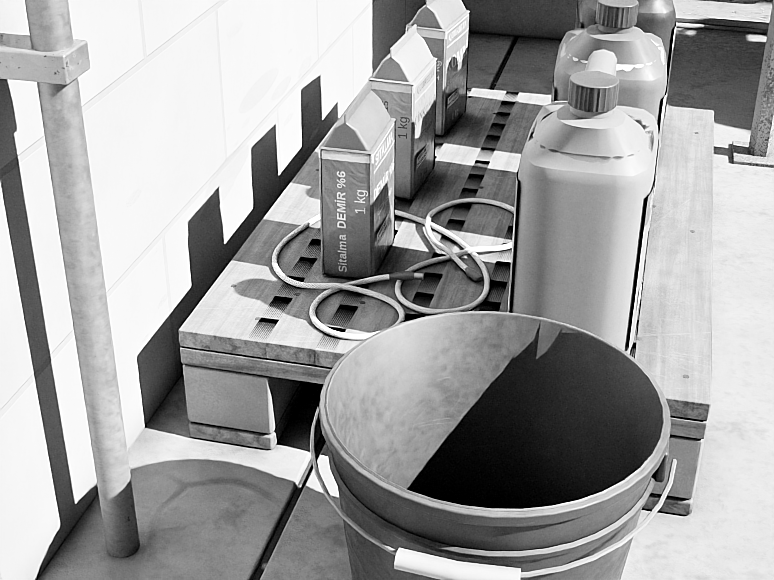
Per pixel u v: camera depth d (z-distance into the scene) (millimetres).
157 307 1316
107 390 1046
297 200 1511
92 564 1132
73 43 902
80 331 1012
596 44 1285
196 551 1149
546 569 840
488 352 1069
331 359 1208
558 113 1086
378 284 1323
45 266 1055
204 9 1342
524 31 2551
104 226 1161
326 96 1881
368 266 1316
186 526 1180
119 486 1099
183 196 1350
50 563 1132
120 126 1168
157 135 1258
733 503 1217
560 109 1094
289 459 1276
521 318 1051
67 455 1143
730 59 2446
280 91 1649
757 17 2708
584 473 1066
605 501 836
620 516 876
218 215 1470
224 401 1269
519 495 1122
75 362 1136
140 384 1296
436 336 1055
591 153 1071
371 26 2110
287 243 1407
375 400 1039
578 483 1075
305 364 1221
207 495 1222
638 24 1513
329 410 935
